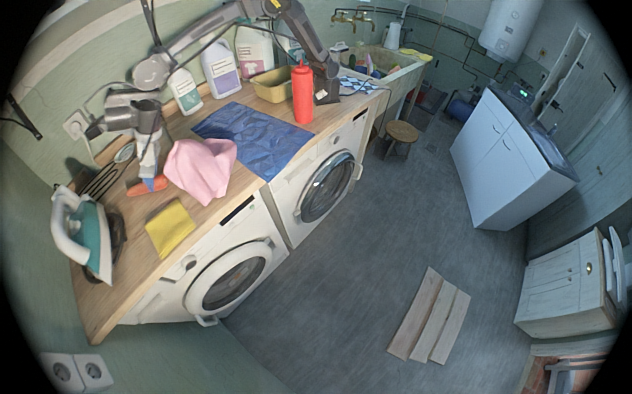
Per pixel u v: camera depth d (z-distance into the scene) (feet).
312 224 3.905
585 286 1.202
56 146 0.828
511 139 3.064
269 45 1.938
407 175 5.264
